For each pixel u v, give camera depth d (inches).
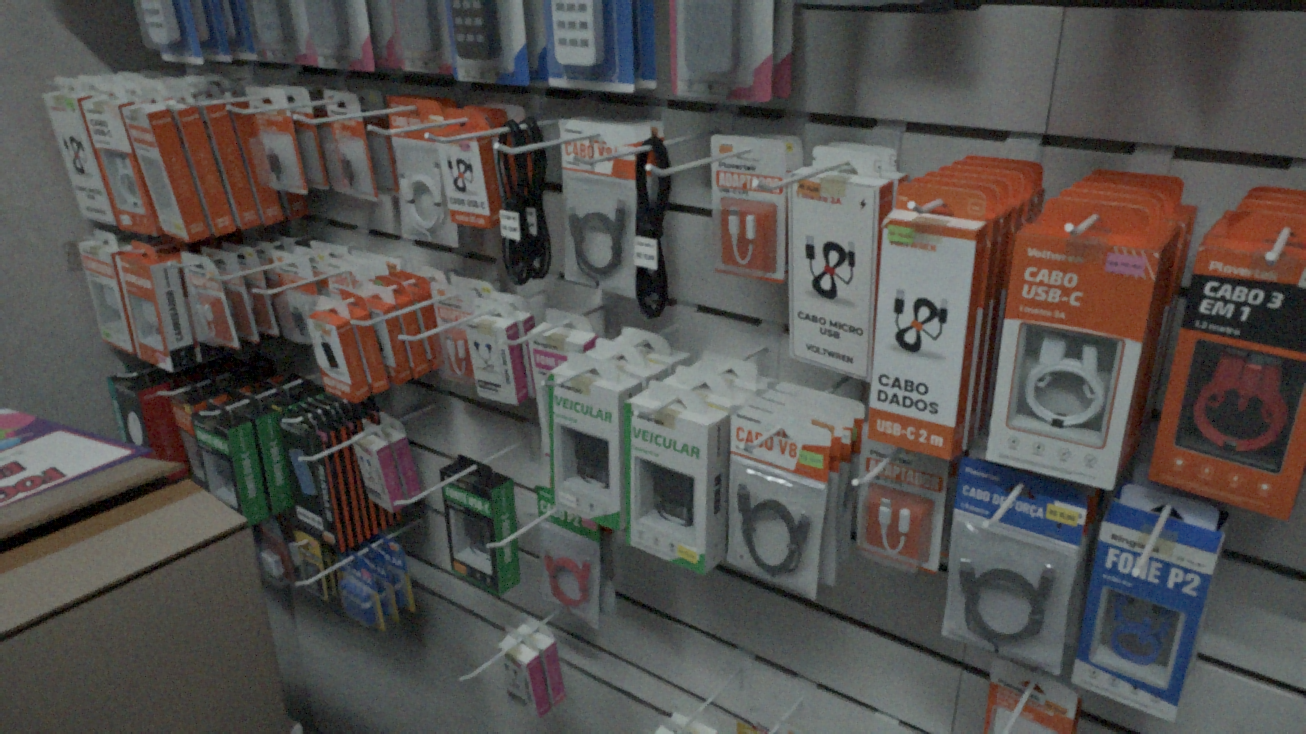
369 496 49.77
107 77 49.98
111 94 48.49
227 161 46.23
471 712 60.11
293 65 49.50
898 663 38.20
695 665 45.35
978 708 36.62
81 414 55.01
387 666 64.68
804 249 30.89
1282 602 28.91
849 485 32.57
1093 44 27.21
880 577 37.41
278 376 55.21
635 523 34.64
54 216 51.45
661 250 33.21
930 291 24.91
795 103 33.23
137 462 30.86
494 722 58.87
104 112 45.79
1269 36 24.76
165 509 28.14
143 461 30.84
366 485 49.40
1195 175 26.74
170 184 44.28
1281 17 24.49
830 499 31.20
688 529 33.95
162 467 29.54
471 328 40.83
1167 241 22.70
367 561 50.36
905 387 26.48
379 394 53.84
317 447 48.52
